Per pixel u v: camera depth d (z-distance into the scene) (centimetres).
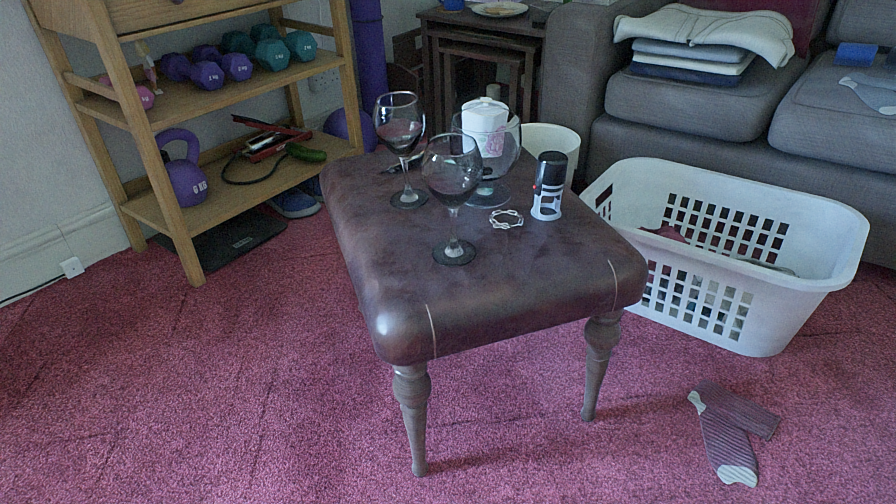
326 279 160.9
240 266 167.4
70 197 160.5
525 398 123.8
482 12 201.3
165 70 156.3
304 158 182.5
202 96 149.4
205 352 138.6
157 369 134.6
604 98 175.2
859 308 144.7
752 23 152.1
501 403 122.9
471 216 103.0
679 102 155.3
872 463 109.5
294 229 183.2
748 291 120.6
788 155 149.1
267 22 191.2
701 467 109.3
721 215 163.2
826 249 136.5
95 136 154.0
